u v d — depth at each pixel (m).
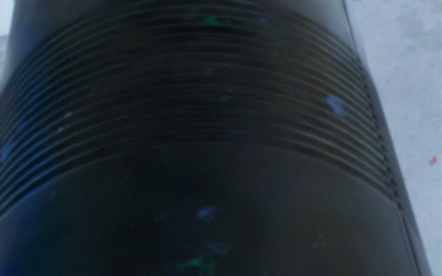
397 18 1.465
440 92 1.534
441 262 1.706
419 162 1.598
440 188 1.627
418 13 1.463
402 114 1.550
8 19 0.446
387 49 1.490
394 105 1.541
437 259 1.703
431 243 1.684
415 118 1.555
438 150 1.589
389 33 1.477
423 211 1.649
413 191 1.627
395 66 1.506
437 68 1.512
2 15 0.445
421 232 1.671
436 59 1.504
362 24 1.466
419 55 1.499
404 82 1.521
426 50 1.495
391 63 1.503
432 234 1.674
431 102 1.542
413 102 1.540
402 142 1.576
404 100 1.537
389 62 1.501
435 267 1.711
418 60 1.503
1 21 0.446
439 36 1.485
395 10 1.458
